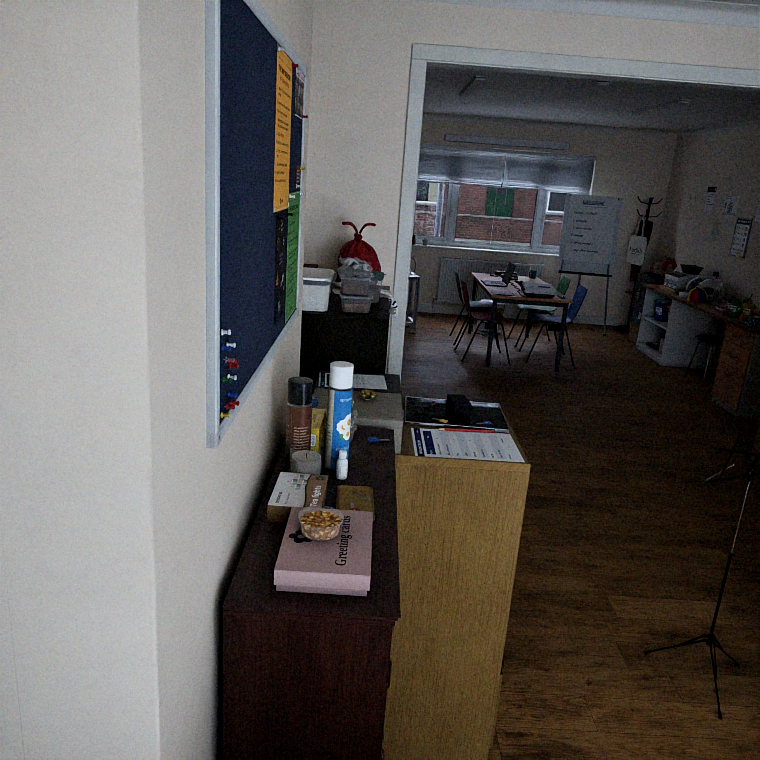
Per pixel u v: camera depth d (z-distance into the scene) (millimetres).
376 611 1035
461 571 1915
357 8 2852
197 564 930
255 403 1313
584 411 5694
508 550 1895
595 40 2886
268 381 1461
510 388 6179
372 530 1270
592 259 8678
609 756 2237
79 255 636
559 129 8696
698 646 2819
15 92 595
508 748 2239
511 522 1870
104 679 774
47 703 784
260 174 1146
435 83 5810
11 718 790
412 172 3027
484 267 9117
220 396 957
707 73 2908
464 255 9166
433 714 2058
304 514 1183
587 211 8631
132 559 729
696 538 3712
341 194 3071
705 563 3465
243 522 1272
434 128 8701
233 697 1076
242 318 1077
